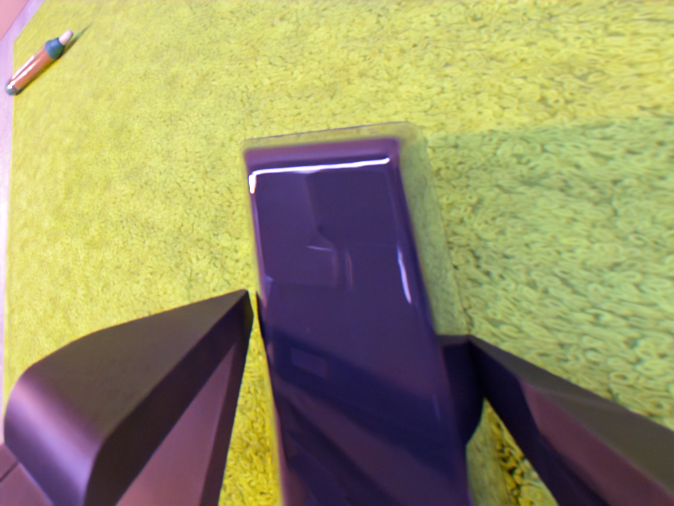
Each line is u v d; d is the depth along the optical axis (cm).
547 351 5.2
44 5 38.0
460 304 5.2
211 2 14.7
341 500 5.1
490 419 5.4
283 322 6.1
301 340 5.8
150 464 5.5
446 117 7.1
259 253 6.6
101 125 18.3
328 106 9.1
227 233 10.1
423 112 7.5
